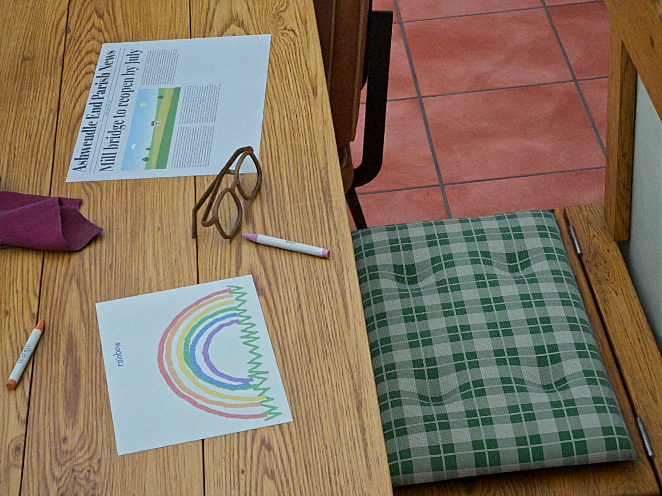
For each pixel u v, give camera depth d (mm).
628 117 1904
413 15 3469
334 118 2108
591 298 1928
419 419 1721
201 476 1299
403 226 2009
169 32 1905
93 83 1821
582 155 2987
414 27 3426
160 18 1935
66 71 1849
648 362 1827
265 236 1545
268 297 1481
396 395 1757
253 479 1292
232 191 1570
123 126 1741
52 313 1487
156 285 1509
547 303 1860
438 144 3054
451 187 2935
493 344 1807
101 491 1294
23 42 1913
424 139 3072
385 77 2171
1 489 1305
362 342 1419
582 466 1702
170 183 1646
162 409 1368
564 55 3288
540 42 3335
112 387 1396
